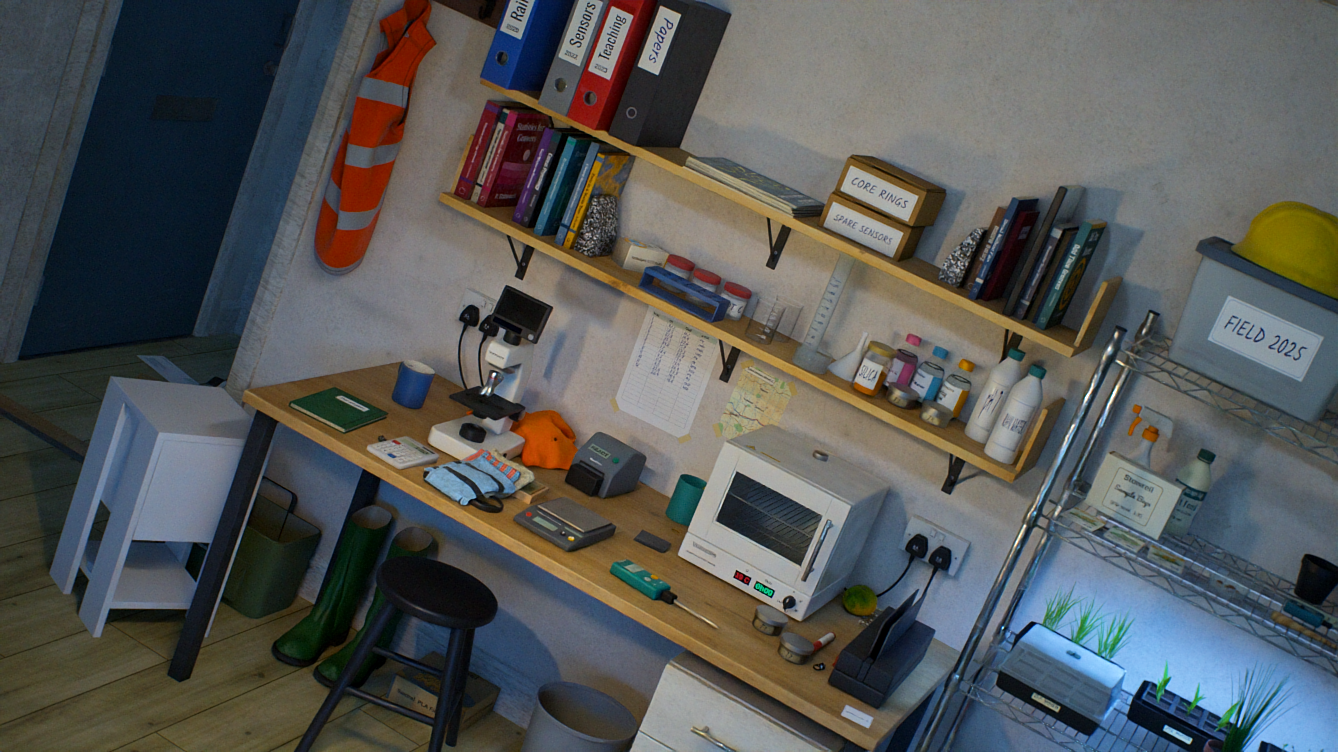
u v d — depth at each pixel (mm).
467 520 3849
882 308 4189
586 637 4590
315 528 4779
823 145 4198
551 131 4258
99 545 4521
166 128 5817
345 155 4577
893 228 3964
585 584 3757
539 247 4244
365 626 4596
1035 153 4012
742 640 3765
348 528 4596
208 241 6301
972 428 4015
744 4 4232
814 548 3884
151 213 5948
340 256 4593
